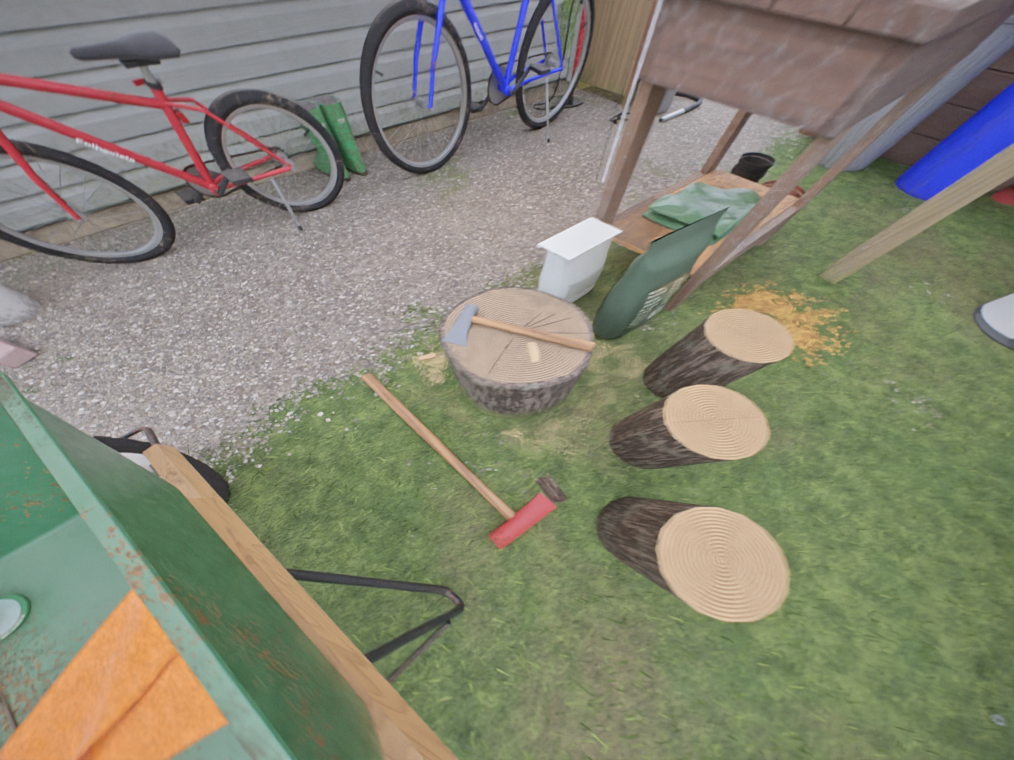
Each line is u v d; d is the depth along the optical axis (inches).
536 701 26.48
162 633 15.41
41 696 14.44
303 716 10.05
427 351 43.84
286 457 35.91
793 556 32.59
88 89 33.58
